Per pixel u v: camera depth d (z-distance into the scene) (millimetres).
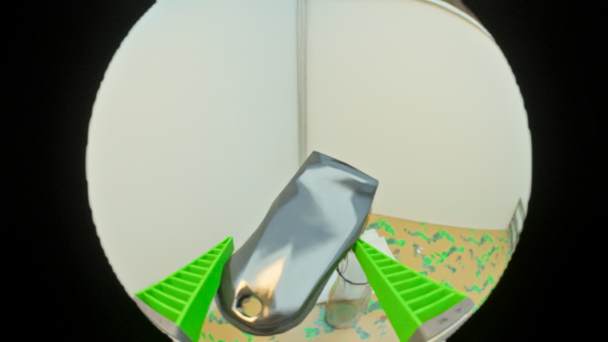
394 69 451
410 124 494
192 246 284
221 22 248
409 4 342
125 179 162
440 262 429
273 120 473
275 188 539
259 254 115
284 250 118
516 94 251
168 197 236
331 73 519
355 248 138
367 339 271
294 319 89
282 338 284
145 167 194
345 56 485
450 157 477
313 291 104
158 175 216
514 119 307
